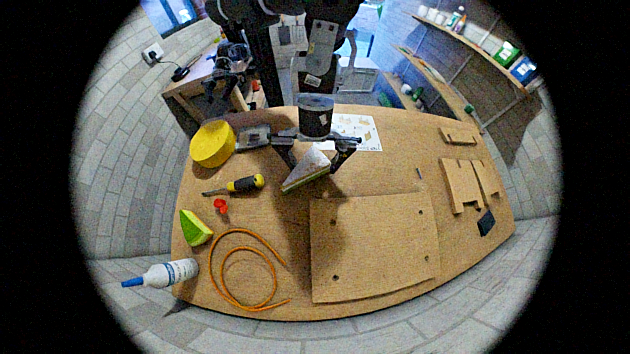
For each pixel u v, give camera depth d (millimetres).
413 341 107
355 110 413
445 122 431
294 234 272
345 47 2580
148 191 476
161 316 115
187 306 183
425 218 267
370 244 249
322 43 102
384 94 1544
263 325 189
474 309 104
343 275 226
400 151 357
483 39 307
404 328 142
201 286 209
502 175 442
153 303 136
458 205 278
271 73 432
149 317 95
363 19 2622
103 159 220
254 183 282
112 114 234
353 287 216
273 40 1507
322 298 208
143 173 448
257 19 214
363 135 373
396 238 253
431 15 494
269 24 253
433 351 74
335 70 122
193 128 863
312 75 127
